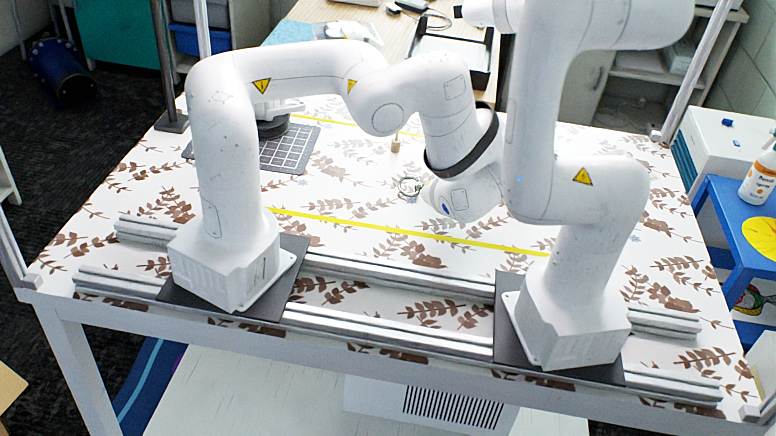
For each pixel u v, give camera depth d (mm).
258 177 787
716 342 913
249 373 1564
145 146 1170
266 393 1524
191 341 909
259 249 823
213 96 716
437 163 864
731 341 918
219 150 715
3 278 2031
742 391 848
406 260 992
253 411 1482
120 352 1850
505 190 681
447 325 894
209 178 748
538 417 1538
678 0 590
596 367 813
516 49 627
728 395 841
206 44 1374
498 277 928
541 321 774
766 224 1594
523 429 1508
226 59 788
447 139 823
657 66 2790
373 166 1184
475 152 850
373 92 749
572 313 782
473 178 922
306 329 851
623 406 826
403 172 1178
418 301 925
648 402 821
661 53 2925
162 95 3014
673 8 591
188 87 763
